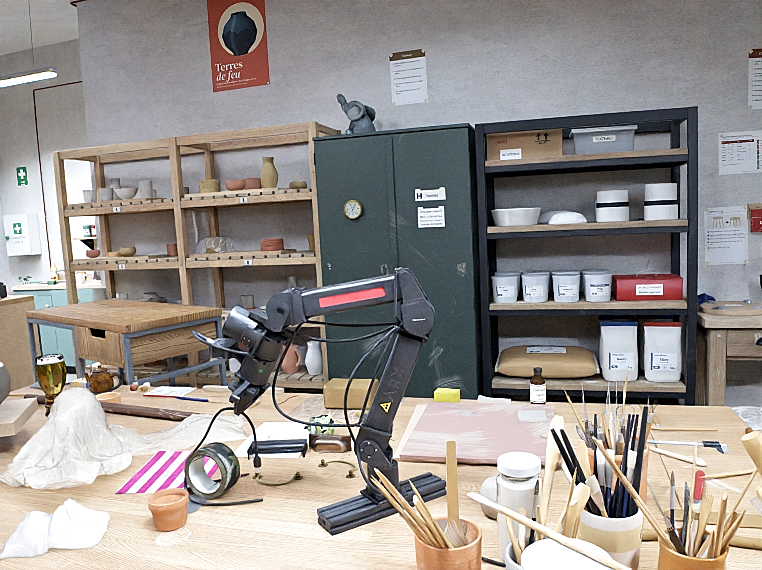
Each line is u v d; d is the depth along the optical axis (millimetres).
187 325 2674
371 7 3332
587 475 889
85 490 1286
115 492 1268
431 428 1526
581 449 904
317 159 3015
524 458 949
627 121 2639
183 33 3685
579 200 3157
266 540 1053
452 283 2903
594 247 3167
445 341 2951
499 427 1507
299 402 1873
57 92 6048
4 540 1074
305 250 3583
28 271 6464
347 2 3367
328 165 3003
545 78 3123
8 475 1307
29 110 6182
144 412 1775
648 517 775
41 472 1202
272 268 3720
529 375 2965
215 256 3389
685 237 3032
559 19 3064
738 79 2864
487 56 3192
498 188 3269
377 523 1096
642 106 3008
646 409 842
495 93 3206
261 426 1662
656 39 2946
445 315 2934
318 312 1084
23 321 4465
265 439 1558
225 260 3359
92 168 4011
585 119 2688
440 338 2956
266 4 3506
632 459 870
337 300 1080
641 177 3054
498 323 3366
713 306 2762
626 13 2969
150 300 3627
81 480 1199
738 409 1560
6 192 6414
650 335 2809
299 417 1727
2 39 5714
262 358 1107
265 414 1769
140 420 1761
